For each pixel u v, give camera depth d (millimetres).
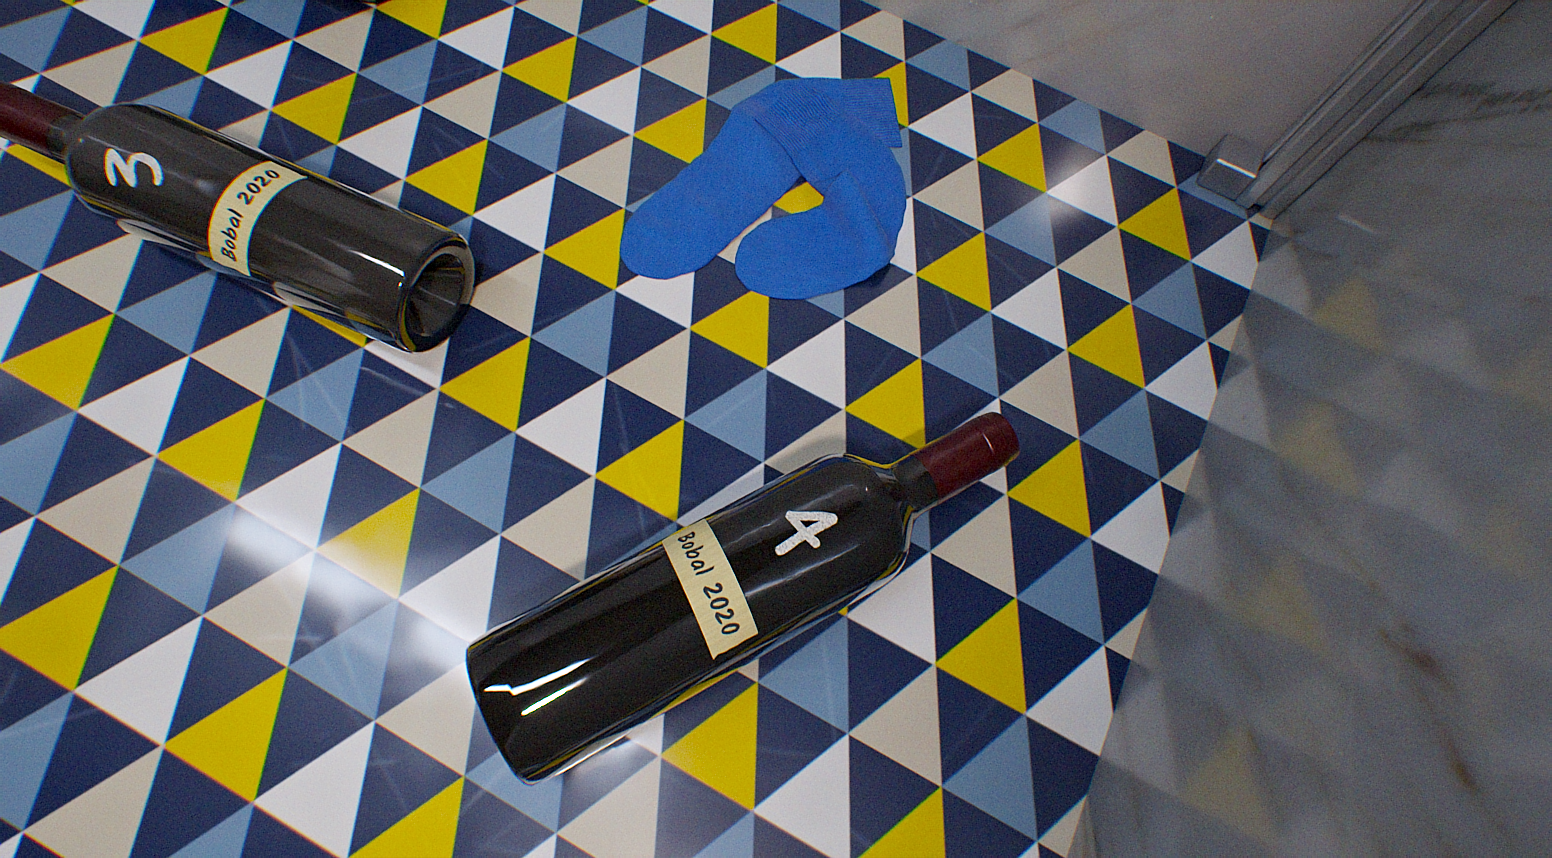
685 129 559
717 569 371
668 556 380
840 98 577
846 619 442
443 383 475
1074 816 413
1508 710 219
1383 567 290
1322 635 303
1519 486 252
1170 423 502
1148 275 542
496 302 498
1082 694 436
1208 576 407
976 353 510
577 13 591
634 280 511
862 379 497
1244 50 509
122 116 441
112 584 420
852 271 521
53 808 382
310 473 449
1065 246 546
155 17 560
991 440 430
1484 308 308
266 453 452
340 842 384
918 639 440
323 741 400
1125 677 440
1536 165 323
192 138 441
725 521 390
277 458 451
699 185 539
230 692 405
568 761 359
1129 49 545
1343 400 368
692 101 568
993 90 594
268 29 564
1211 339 527
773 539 379
